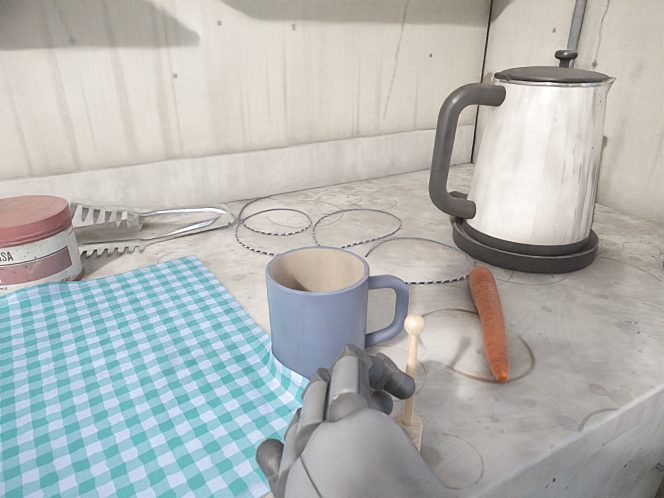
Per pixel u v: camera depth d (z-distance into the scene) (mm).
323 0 756
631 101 728
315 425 207
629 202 762
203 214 737
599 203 807
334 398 201
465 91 532
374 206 771
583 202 547
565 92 500
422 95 918
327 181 864
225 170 763
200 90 716
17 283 489
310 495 186
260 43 733
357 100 853
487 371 401
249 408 359
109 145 684
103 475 307
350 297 343
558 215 542
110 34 634
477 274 502
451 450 326
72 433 337
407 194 826
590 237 612
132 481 303
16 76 602
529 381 390
